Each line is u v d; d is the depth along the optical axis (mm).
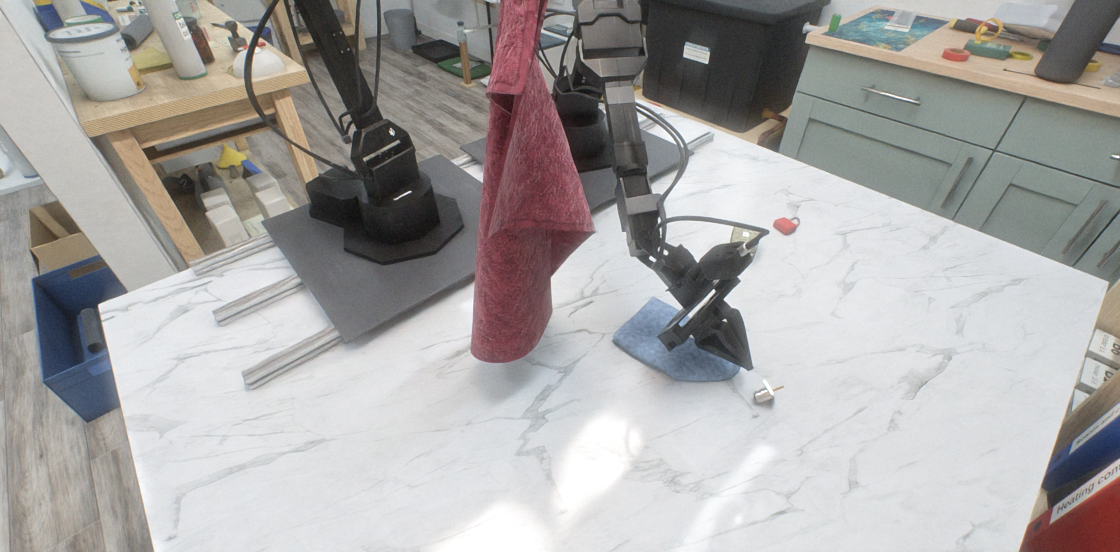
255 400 637
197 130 1234
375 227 819
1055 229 1354
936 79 1402
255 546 504
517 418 617
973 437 597
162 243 1365
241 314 747
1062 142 1263
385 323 740
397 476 560
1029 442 592
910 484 553
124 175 1393
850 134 1644
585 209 557
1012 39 1529
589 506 535
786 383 658
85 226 1101
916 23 1664
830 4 1974
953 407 629
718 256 572
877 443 591
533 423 612
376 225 815
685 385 655
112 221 1131
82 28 1096
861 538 510
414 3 4380
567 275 824
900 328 733
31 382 1563
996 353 697
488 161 495
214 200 1504
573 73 937
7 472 1337
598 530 516
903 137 1525
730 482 555
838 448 586
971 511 531
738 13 1744
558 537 511
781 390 649
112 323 740
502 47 398
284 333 725
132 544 1199
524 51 385
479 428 606
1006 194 1401
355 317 714
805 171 1088
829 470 566
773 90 1976
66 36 1050
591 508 533
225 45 1443
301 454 580
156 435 599
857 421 614
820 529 517
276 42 3934
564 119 1042
